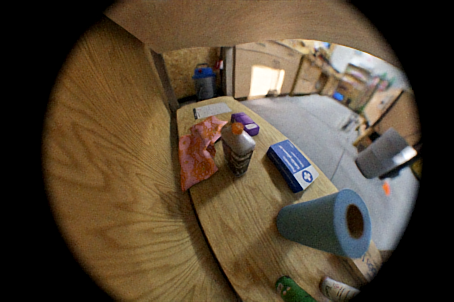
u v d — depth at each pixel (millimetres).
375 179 409
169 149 468
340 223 67
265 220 243
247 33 233
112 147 112
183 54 817
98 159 75
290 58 947
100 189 65
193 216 374
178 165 521
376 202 278
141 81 280
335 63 1727
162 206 208
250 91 1166
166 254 115
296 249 172
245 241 206
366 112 817
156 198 200
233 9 87
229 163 318
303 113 1145
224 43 408
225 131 244
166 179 307
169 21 94
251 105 1191
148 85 359
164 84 529
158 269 74
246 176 344
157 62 393
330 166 569
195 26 152
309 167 294
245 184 324
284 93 1561
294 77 1279
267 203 278
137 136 211
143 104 284
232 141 221
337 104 2060
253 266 156
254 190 309
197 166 365
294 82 1397
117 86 133
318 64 1155
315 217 110
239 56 744
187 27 148
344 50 1167
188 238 230
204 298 81
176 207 279
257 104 1223
